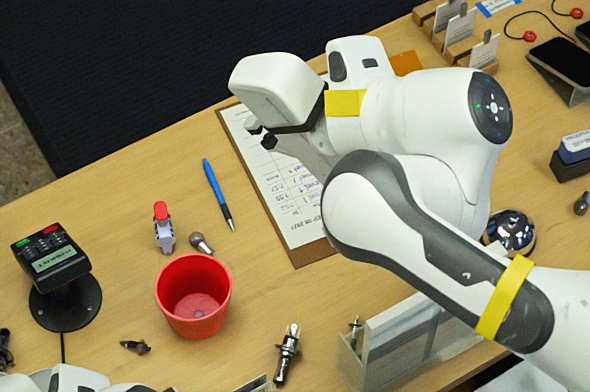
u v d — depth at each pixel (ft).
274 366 5.659
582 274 3.356
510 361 6.546
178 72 10.487
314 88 4.088
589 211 6.129
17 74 10.465
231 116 6.412
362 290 5.879
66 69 10.500
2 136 10.149
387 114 3.814
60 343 5.710
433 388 5.604
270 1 10.926
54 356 5.673
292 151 4.307
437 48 6.656
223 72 10.485
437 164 3.727
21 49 10.615
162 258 5.964
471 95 3.631
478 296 3.332
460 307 3.373
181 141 6.340
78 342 5.714
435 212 3.618
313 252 5.978
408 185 3.532
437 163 3.734
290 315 5.803
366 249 3.543
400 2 10.933
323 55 6.655
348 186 3.543
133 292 5.862
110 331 5.748
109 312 5.802
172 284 5.695
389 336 5.165
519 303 3.265
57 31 10.732
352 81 3.928
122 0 10.925
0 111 10.289
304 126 4.055
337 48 3.959
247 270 5.933
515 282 3.270
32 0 10.925
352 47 3.979
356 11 10.870
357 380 5.624
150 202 6.138
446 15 6.550
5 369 5.633
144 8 10.876
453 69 3.736
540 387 5.672
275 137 4.418
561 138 6.371
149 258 5.964
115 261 5.953
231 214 6.104
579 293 3.276
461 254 3.361
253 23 10.786
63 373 4.255
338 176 3.583
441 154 3.753
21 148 10.084
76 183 6.195
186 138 6.351
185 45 10.645
